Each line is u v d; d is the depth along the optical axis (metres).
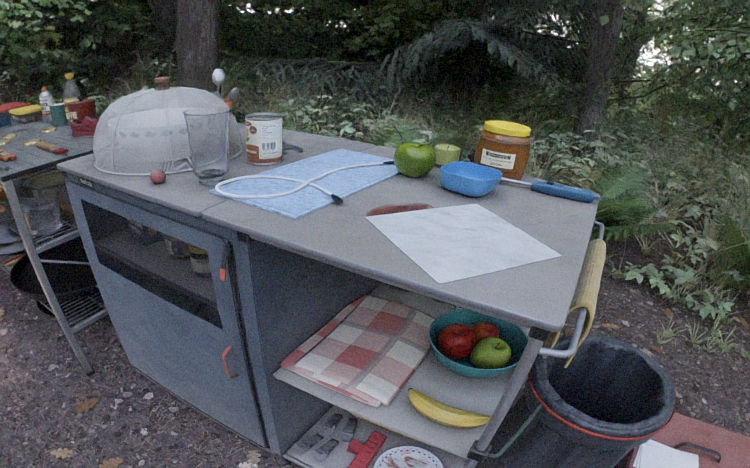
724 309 1.688
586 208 0.756
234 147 0.971
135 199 0.731
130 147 0.806
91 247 0.935
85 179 0.804
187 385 1.025
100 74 4.803
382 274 0.513
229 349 0.788
